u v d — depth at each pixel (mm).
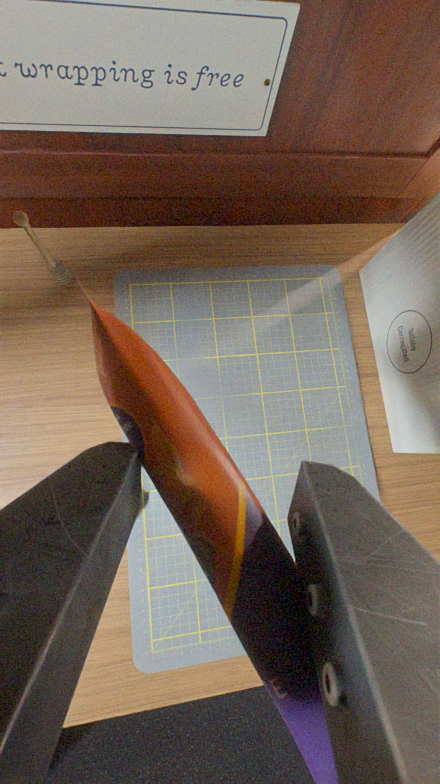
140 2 221
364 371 417
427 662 53
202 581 347
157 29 237
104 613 334
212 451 96
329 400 401
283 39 251
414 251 340
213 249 422
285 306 417
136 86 272
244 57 260
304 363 406
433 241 315
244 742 1104
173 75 267
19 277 385
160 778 1057
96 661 325
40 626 52
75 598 59
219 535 87
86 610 66
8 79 257
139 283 399
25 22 225
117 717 1073
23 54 243
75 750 1043
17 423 356
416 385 353
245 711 1120
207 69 265
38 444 355
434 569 70
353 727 54
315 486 90
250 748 1103
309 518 87
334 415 399
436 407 328
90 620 69
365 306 434
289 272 426
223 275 414
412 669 52
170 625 336
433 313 322
